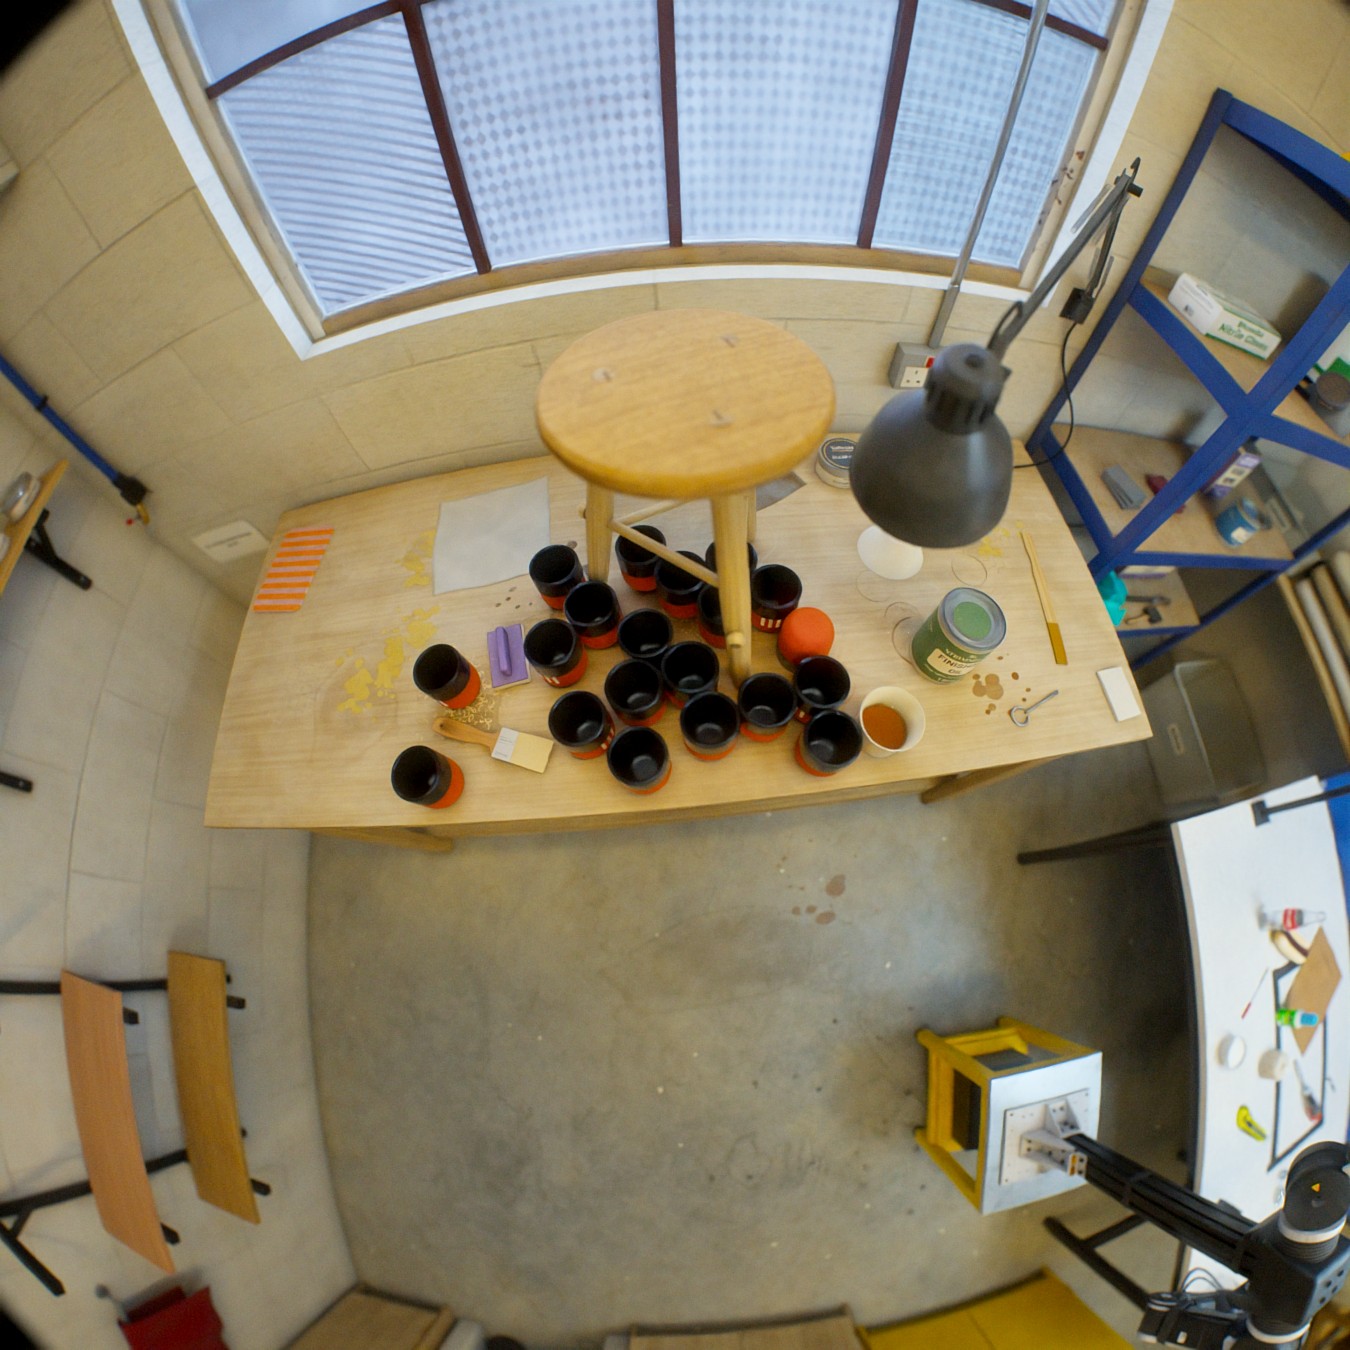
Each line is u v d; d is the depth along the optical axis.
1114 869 1.447
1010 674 0.788
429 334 0.682
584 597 0.767
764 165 0.560
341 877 1.445
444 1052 1.253
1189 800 1.388
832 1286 0.958
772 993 1.347
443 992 1.326
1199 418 0.903
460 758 0.736
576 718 0.742
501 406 0.858
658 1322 0.905
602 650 0.803
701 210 0.629
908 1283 0.943
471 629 0.819
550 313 0.697
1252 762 1.336
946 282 0.704
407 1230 0.989
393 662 0.796
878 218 0.644
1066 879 1.444
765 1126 1.193
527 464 0.964
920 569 0.864
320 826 0.689
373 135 0.401
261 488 0.883
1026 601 0.843
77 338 0.382
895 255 0.689
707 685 0.678
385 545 0.894
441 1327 0.777
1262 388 0.428
